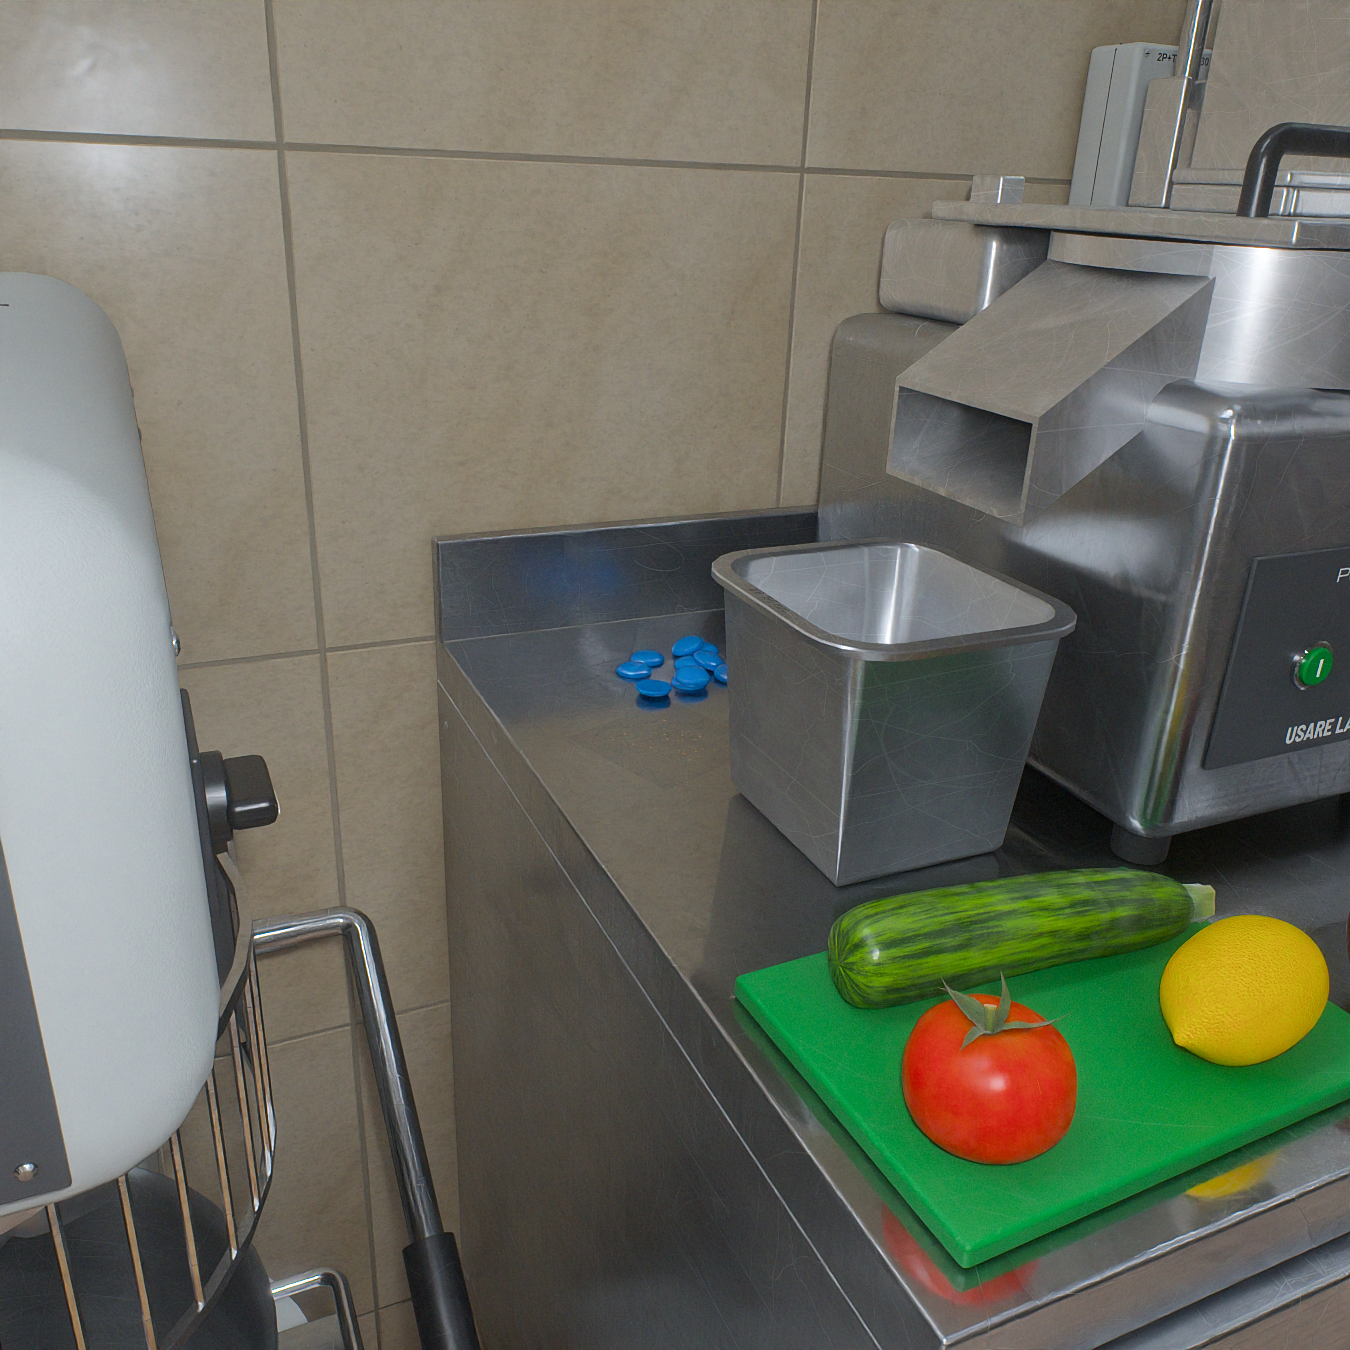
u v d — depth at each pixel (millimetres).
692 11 884
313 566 922
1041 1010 540
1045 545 691
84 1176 341
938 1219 430
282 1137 1104
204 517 873
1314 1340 488
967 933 527
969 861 680
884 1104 481
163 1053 343
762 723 685
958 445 683
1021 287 690
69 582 288
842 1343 463
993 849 686
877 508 843
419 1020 1120
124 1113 337
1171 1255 436
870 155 986
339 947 1054
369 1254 1201
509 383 930
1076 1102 486
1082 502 659
